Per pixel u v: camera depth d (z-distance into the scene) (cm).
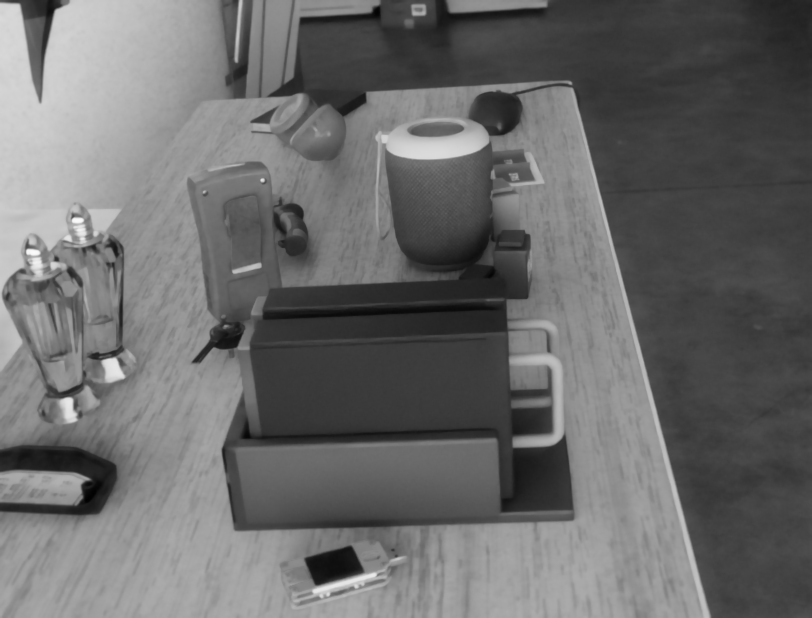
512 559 69.6
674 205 377.4
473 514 72.5
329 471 71.7
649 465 77.4
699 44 557.2
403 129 105.1
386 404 71.1
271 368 70.5
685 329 301.0
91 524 75.8
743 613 205.1
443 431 71.7
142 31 218.8
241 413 75.0
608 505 73.7
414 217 104.2
